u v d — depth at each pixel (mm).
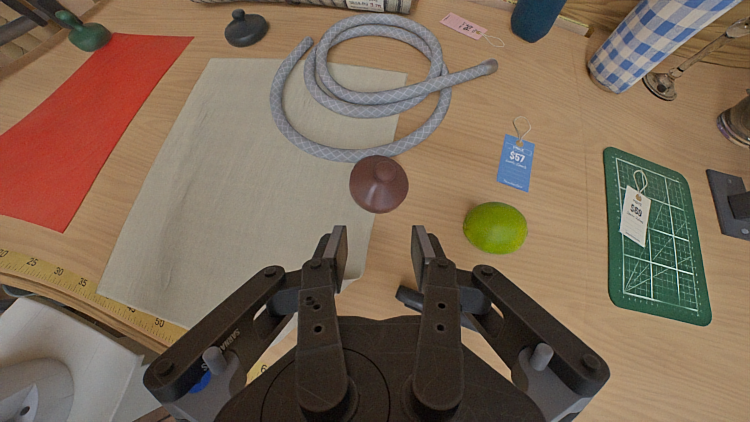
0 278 249
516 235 224
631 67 294
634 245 272
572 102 345
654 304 249
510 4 400
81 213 278
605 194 297
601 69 333
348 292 257
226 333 69
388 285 260
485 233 230
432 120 305
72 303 241
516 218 226
